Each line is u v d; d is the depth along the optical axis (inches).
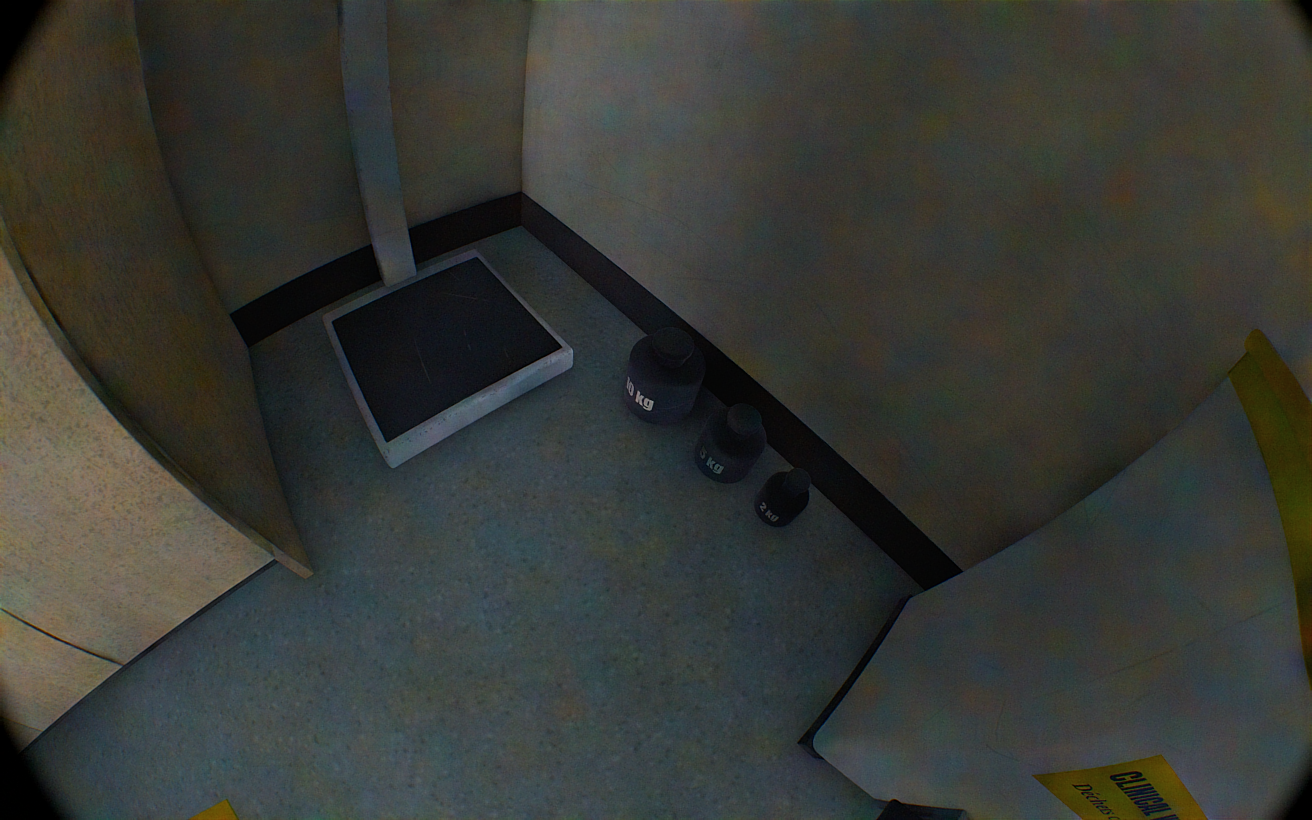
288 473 22.21
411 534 22.41
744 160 21.70
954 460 20.87
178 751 9.03
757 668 21.73
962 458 20.45
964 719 10.49
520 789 15.57
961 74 12.11
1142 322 11.02
